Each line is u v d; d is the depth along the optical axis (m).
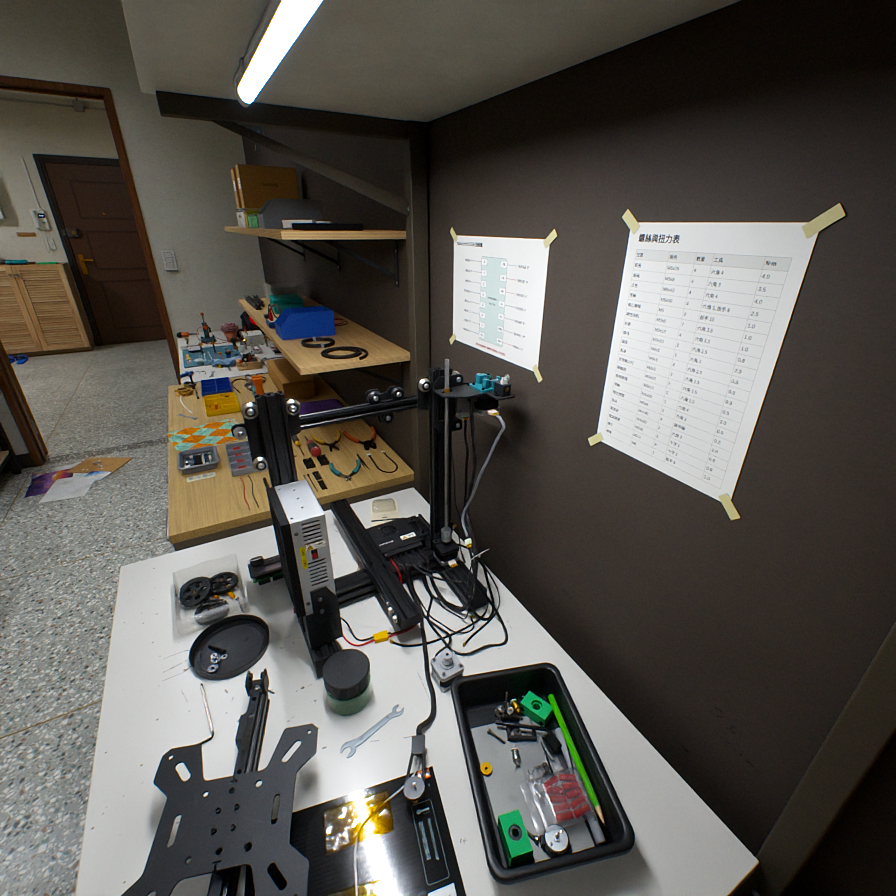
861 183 0.374
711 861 0.536
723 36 0.438
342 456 1.463
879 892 0.475
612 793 0.550
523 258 0.755
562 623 0.877
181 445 1.517
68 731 1.418
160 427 3.528
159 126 2.613
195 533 1.113
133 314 5.898
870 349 0.390
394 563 0.925
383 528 1.053
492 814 0.574
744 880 0.530
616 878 0.521
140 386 4.406
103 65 2.415
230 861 0.483
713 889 0.513
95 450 3.163
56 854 1.142
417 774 0.615
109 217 5.424
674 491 0.593
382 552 0.962
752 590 0.528
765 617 0.521
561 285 0.694
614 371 0.637
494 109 0.744
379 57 0.563
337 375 1.978
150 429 3.493
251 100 0.635
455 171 0.878
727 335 0.492
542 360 0.769
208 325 3.117
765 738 0.552
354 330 1.491
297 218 1.259
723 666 0.583
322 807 0.580
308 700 0.713
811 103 0.391
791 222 0.421
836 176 0.386
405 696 0.720
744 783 0.592
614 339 0.626
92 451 3.149
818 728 0.495
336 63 0.586
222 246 2.982
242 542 1.064
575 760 0.607
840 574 0.446
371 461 1.434
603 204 0.597
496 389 0.784
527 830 0.557
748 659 0.550
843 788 0.440
